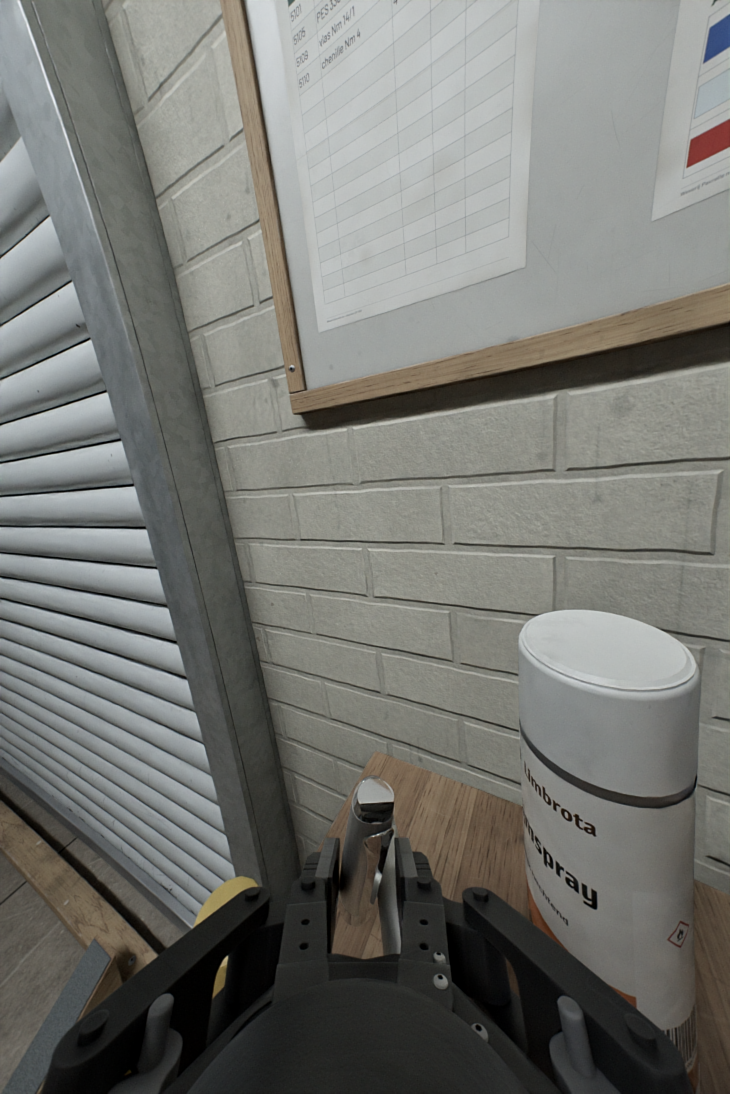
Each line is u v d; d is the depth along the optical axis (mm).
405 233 333
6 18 396
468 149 296
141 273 461
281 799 695
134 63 441
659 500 304
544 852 174
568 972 98
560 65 263
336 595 510
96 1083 83
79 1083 81
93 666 878
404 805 306
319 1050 51
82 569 778
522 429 339
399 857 152
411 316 350
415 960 93
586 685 138
